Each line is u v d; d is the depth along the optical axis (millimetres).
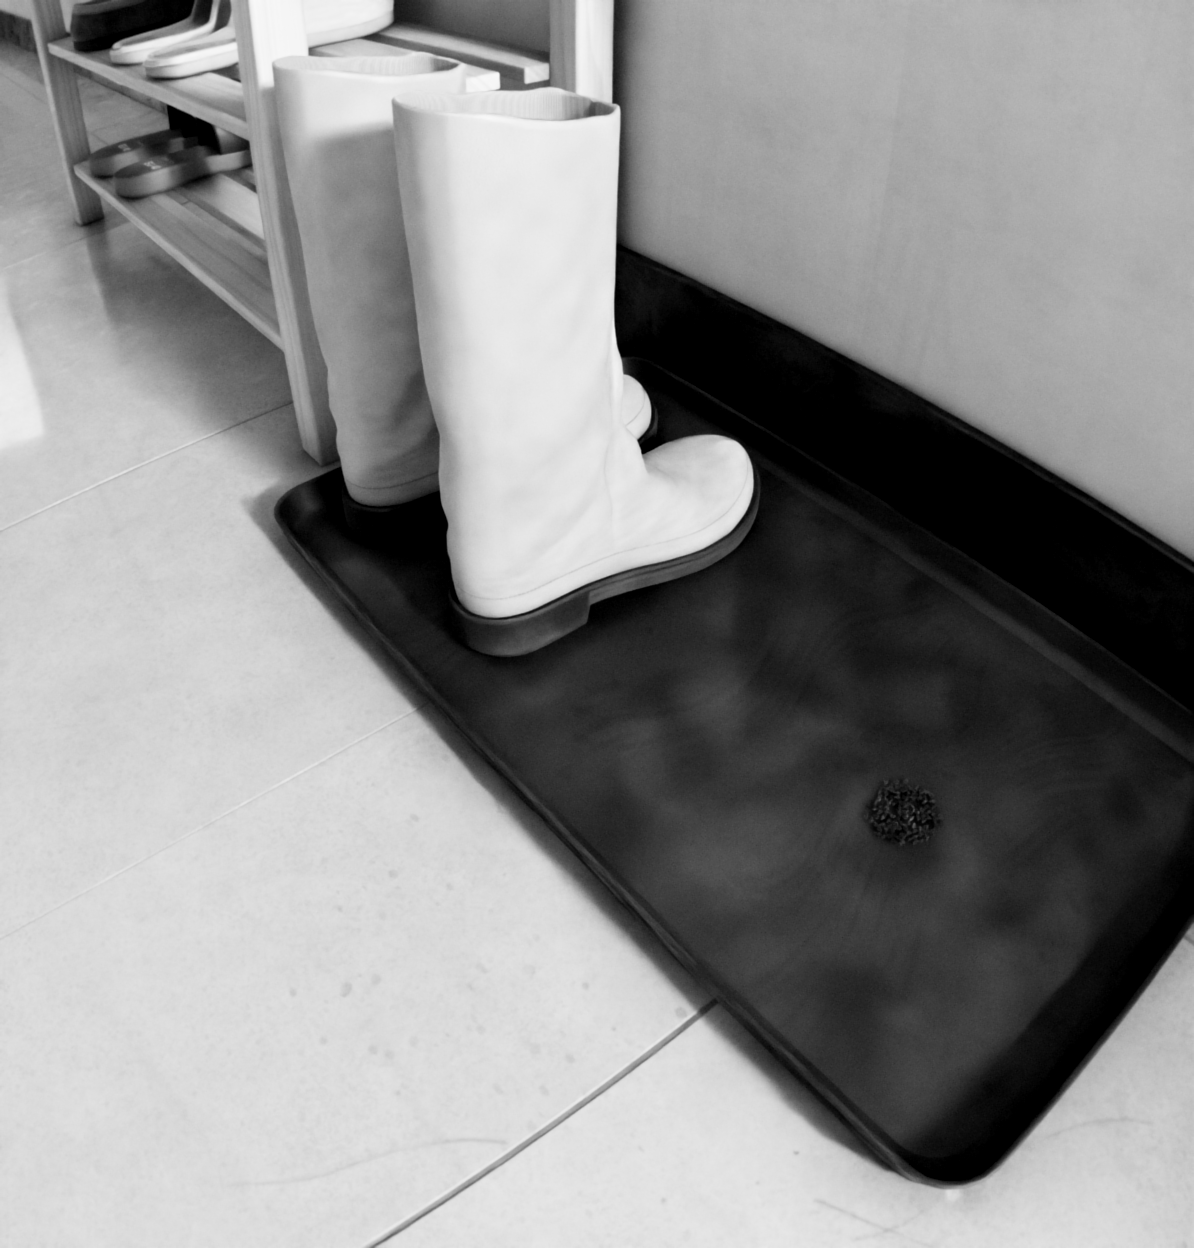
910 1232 354
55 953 446
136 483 737
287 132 483
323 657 602
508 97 447
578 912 477
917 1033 421
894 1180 373
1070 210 488
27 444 784
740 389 768
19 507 718
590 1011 438
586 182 423
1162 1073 396
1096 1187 360
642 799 522
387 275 541
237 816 514
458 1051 422
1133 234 464
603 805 519
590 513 568
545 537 547
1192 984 430
